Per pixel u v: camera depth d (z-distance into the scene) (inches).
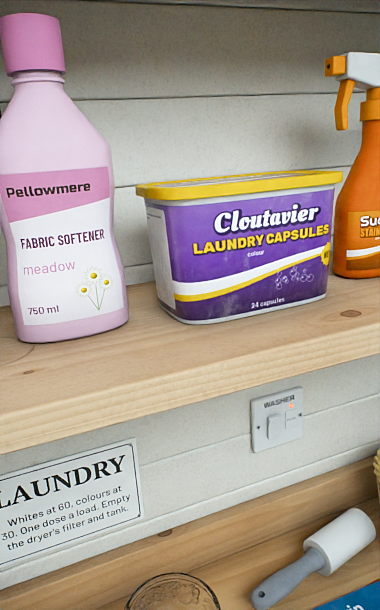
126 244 21.54
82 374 13.06
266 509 28.09
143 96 20.16
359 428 30.63
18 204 13.98
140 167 20.87
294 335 14.69
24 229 14.28
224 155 22.21
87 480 23.72
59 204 14.25
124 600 25.62
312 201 16.24
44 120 13.68
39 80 13.55
